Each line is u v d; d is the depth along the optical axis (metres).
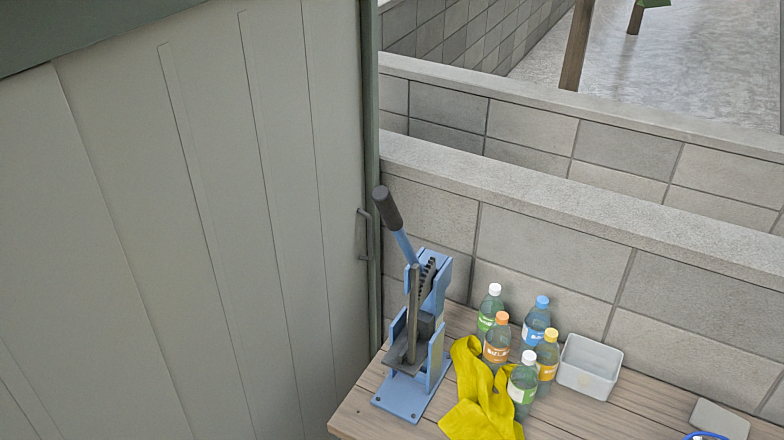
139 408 1.004
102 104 0.789
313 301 1.532
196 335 1.128
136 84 0.828
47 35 0.656
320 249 1.480
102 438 0.945
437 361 1.404
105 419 0.938
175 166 0.944
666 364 1.466
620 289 1.419
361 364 2.004
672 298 1.353
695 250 1.247
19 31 0.628
